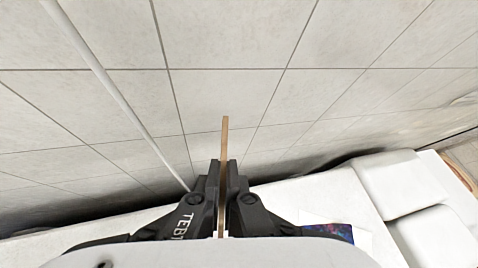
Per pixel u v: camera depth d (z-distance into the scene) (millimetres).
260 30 173
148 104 226
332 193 508
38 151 257
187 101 239
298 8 163
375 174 669
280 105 303
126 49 159
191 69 194
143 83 196
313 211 469
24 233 388
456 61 313
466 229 615
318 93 298
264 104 289
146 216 392
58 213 552
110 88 130
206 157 433
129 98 210
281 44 194
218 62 195
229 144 397
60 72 163
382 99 379
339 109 372
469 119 769
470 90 458
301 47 204
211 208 82
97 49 153
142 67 178
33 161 276
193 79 208
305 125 404
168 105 237
